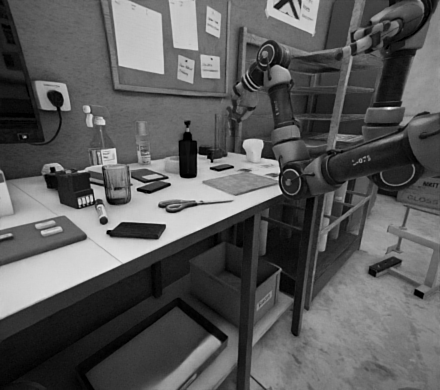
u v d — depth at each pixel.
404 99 3.436
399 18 0.504
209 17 1.342
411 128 0.450
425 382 1.292
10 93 0.727
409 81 3.376
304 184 0.653
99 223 0.612
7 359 1.062
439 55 3.184
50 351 1.166
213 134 1.564
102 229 0.584
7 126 0.736
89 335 1.216
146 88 1.169
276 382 1.226
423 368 1.352
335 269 1.923
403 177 0.672
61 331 1.176
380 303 1.726
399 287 1.887
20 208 0.687
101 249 0.507
